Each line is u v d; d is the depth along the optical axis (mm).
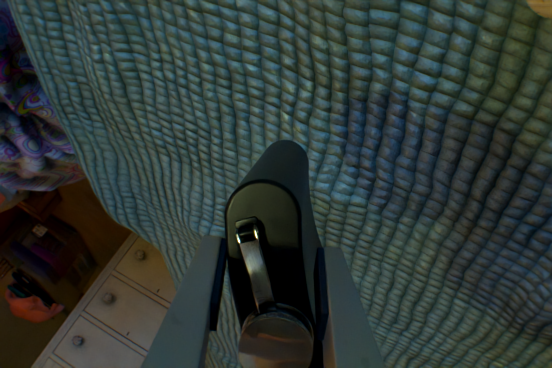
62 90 599
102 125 632
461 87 340
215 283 168
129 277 2614
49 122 829
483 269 465
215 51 433
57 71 572
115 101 555
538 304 443
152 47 473
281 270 181
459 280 497
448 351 620
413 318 602
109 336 2460
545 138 331
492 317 511
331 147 447
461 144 376
